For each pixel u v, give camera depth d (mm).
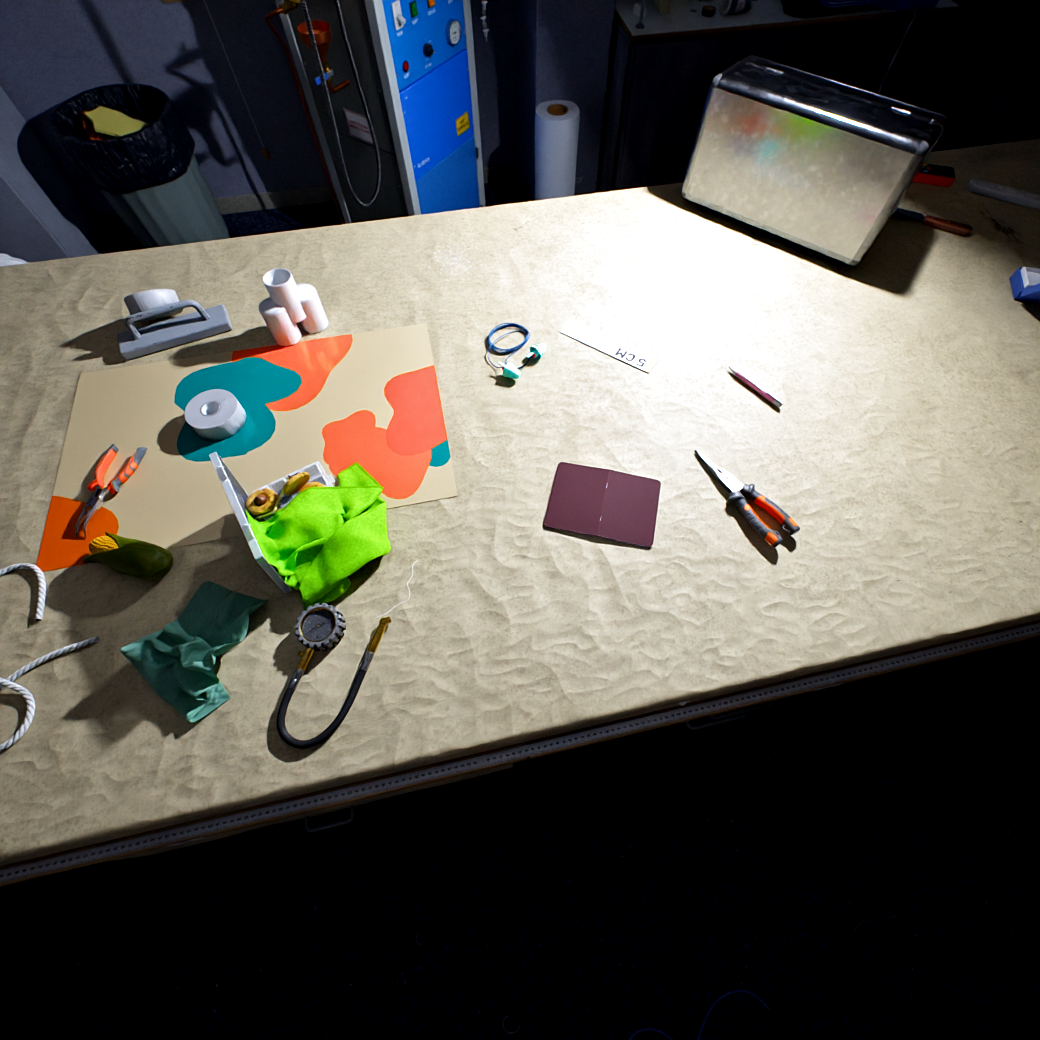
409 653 856
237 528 956
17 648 853
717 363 1156
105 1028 1264
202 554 933
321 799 808
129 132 2097
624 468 1026
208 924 1359
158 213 2235
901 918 1380
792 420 1085
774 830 1469
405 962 1328
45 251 2291
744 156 1247
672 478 1017
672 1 2097
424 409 1086
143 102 2200
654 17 2030
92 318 1198
